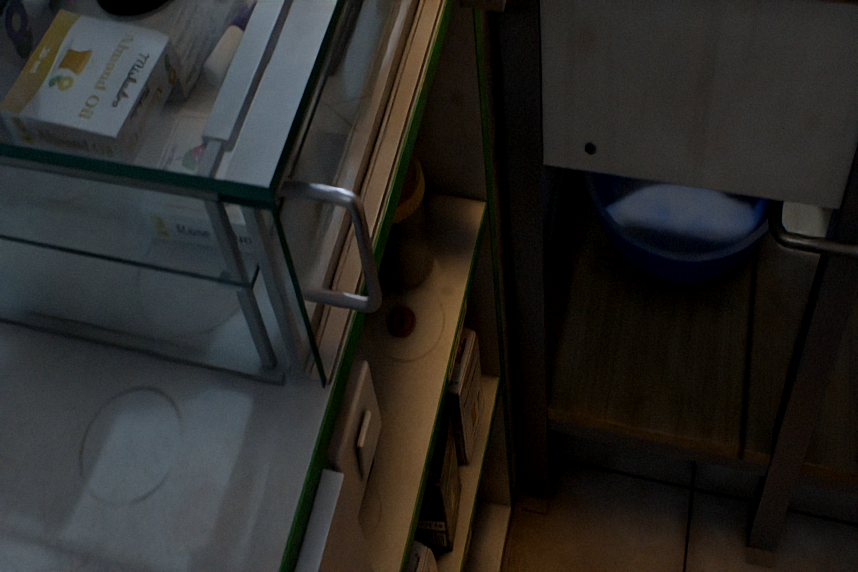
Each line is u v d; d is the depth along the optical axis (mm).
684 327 1427
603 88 970
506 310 1251
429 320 984
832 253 997
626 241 1382
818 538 1479
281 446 597
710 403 1362
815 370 1158
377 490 899
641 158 1019
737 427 1339
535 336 1271
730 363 1388
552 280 1496
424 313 989
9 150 525
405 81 734
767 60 892
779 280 1445
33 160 525
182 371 633
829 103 904
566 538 1530
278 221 507
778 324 1409
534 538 1537
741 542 1491
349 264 656
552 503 1562
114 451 610
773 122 938
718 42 895
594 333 1441
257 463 594
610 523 1533
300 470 588
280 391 617
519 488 1582
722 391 1369
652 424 1357
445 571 1152
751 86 917
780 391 1357
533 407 1388
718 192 1533
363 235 546
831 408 1335
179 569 566
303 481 584
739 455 1333
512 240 1155
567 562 1511
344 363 626
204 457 600
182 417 616
